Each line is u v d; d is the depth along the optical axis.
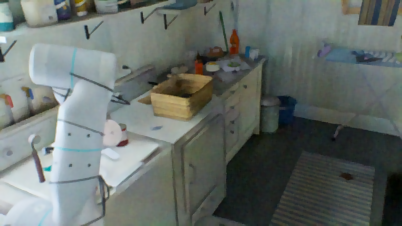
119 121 2.139
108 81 0.812
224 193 2.750
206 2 2.961
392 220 2.556
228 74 2.885
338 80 3.704
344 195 2.787
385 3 3.144
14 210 0.826
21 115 1.872
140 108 2.306
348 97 3.723
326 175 3.024
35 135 1.795
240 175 3.067
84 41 2.135
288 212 2.623
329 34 3.571
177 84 2.450
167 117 2.164
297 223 2.522
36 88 1.909
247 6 3.895
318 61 3.730
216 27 3.628
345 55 3.314
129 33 2.469
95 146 0.799
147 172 1.710
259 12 3.851
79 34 2.095
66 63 0.783
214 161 2.371
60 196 0.776
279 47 3.887
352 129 3.765
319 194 2.801
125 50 2.463
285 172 3.090
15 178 1.606
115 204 1.540
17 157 1.762
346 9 3.349
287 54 3.872
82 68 0.791
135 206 1.677
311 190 2.847
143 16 2.570
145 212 1.765
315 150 3.404
